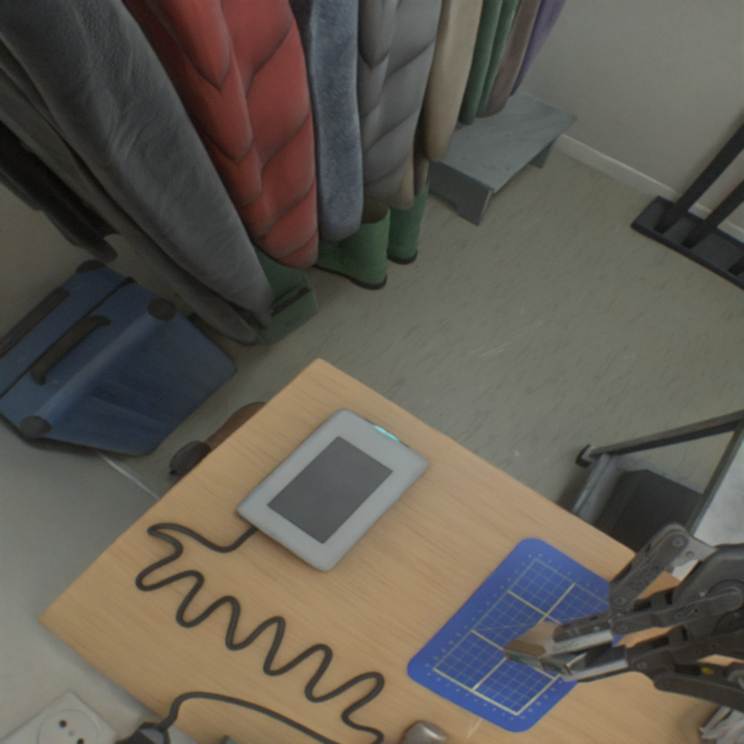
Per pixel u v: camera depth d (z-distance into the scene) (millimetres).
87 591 465
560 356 1487
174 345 1051
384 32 405
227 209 461
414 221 1341
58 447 1150
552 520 488
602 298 1546
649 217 1633
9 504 702
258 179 463
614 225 1629
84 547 746
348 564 475
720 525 653
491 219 1634
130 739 334
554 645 284
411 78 504
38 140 432
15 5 209
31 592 521
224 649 450
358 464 462
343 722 429
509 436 1412
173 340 1035
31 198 648
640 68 1243
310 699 431
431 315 1529
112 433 1097
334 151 539
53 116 273
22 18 212
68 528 772
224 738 414
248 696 436
